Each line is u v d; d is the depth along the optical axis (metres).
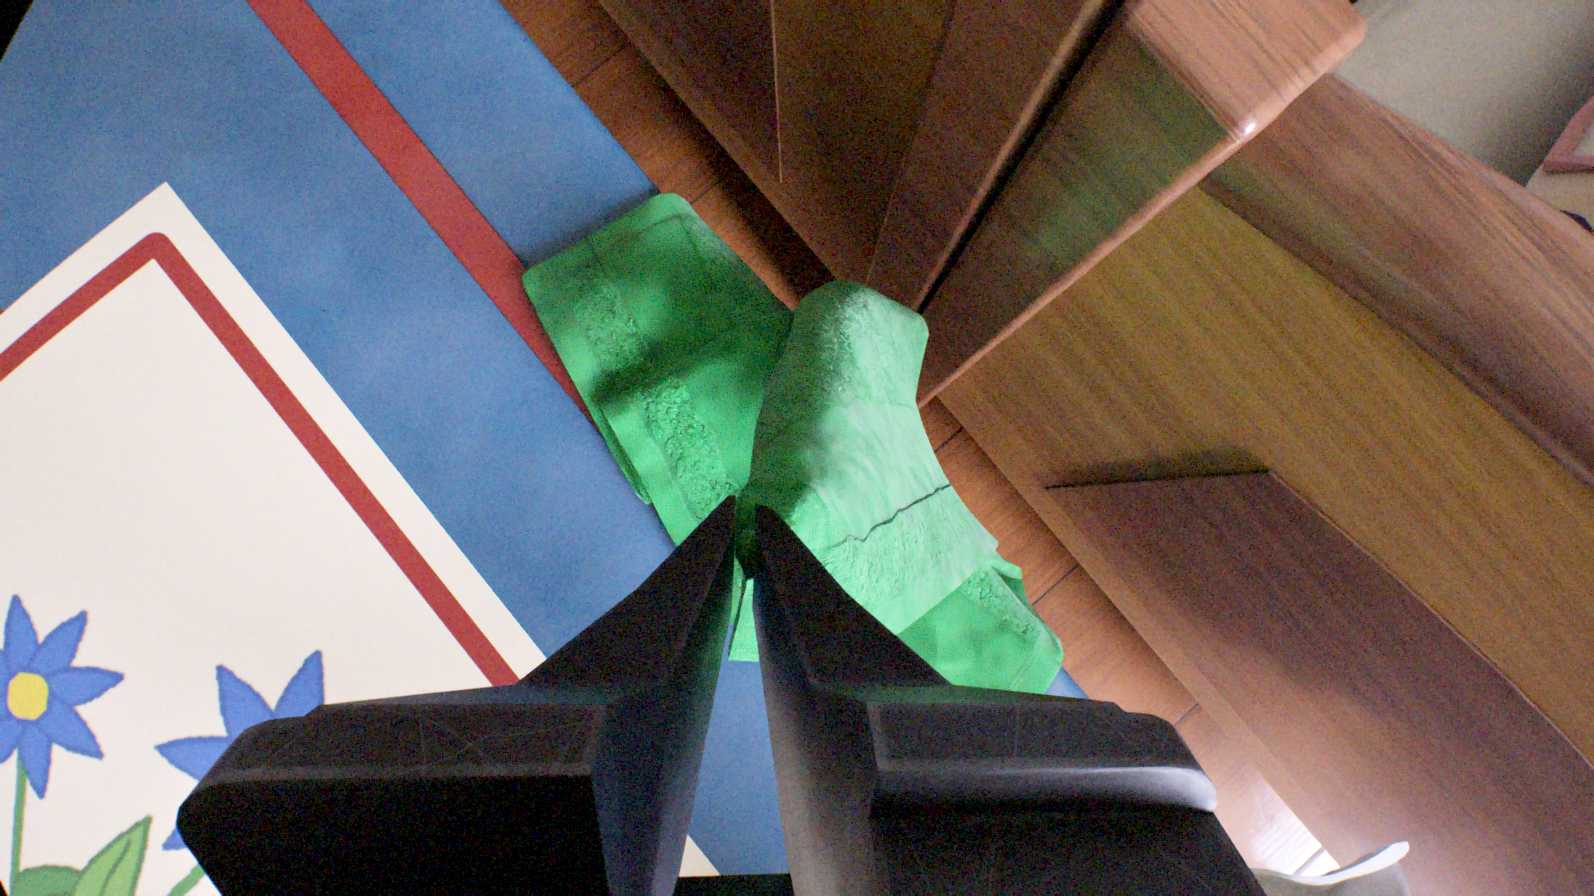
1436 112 0.323
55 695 0.223
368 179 0.239
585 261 0.234
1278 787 0.537
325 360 0.234
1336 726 0.367
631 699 0.056
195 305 0.234
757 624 0.112
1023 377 0.396
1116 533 0.440
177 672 0.225
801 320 0.208
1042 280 0.281
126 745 0.223
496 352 0.235
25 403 0.230
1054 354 0.344
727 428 0.226
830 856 0.066
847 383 0.183
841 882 0.061
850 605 0.088
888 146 0.336
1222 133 0.165
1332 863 0.767
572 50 0.820
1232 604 0.369
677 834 0.086
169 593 0.227
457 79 0.245
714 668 0.104
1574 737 0.226
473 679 0.227
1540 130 0.322
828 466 0.140
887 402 0.210
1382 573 0.247
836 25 0.298
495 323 0.236
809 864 0.077
